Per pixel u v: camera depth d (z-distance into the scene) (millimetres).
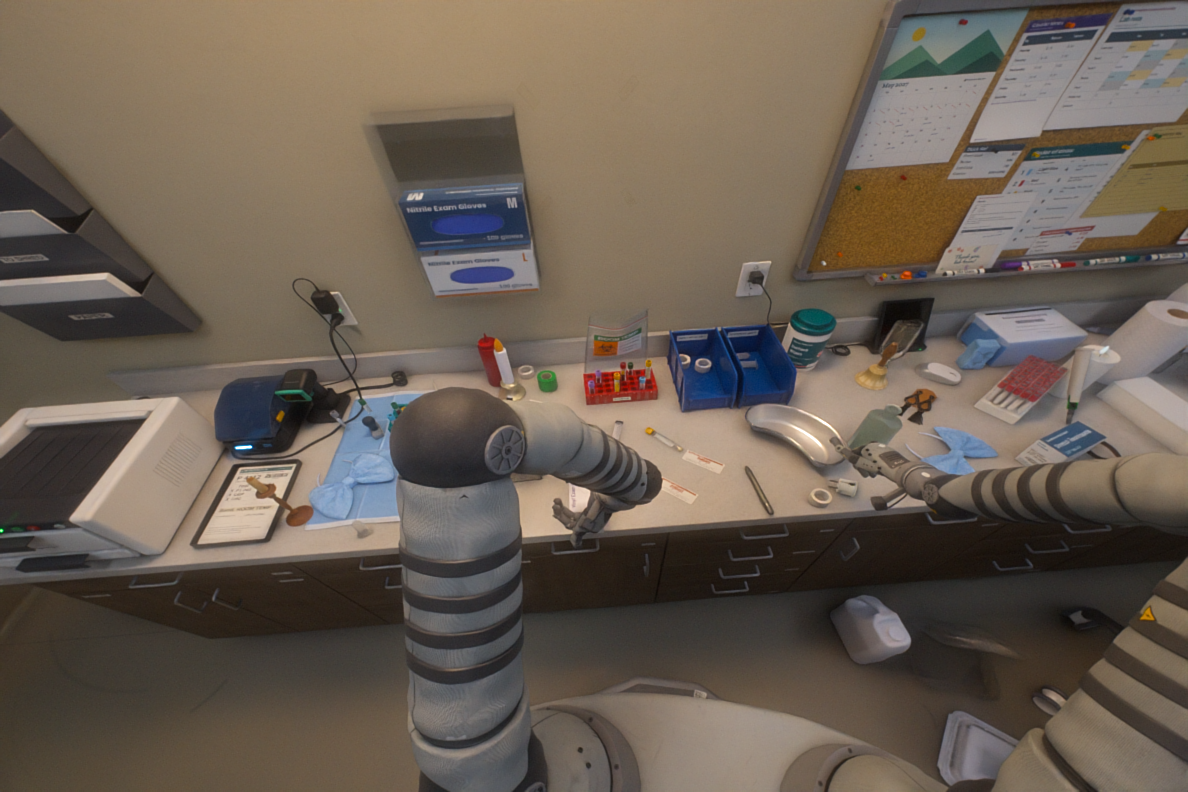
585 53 837
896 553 1382
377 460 1186
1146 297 1401
